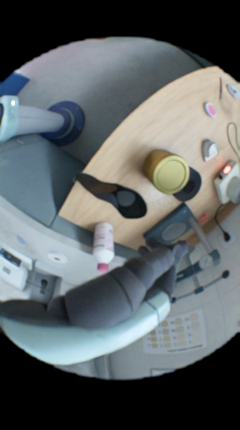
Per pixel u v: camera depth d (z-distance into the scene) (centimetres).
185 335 16.1
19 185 29.6
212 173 28.4
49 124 44.2
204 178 29.7
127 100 62.3
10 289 28.1
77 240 36.2
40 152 52.2
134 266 5.1
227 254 29.3
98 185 29.0
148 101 16.1
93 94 55.6
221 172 26.8
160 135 21.8
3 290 22.5
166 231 39.9
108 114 70.8
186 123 19.0
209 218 44.0
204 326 13.6
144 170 26.3
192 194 30.1
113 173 27.8
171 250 6.6
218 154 23.6
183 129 20.2
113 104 64.6
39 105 49.0
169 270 7.2
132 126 20.5
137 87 52.4
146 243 12.5
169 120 19.1
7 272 24.4
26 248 32.4
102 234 33.7
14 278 25.9
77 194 30.8
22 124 22.8
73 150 88.7
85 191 30.4
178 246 7.0
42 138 65.3
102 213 36.0
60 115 53.2
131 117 19.0
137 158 25.7
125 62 28.6
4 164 26.1
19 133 26.2
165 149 24.2
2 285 24.5
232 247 28.4
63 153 74.0
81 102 59.5
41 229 26.9
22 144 42.0
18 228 24.7
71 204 32.8
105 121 75.0
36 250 32.8
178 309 32.0
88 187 29.0
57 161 60.3
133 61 26.9
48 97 46.3
